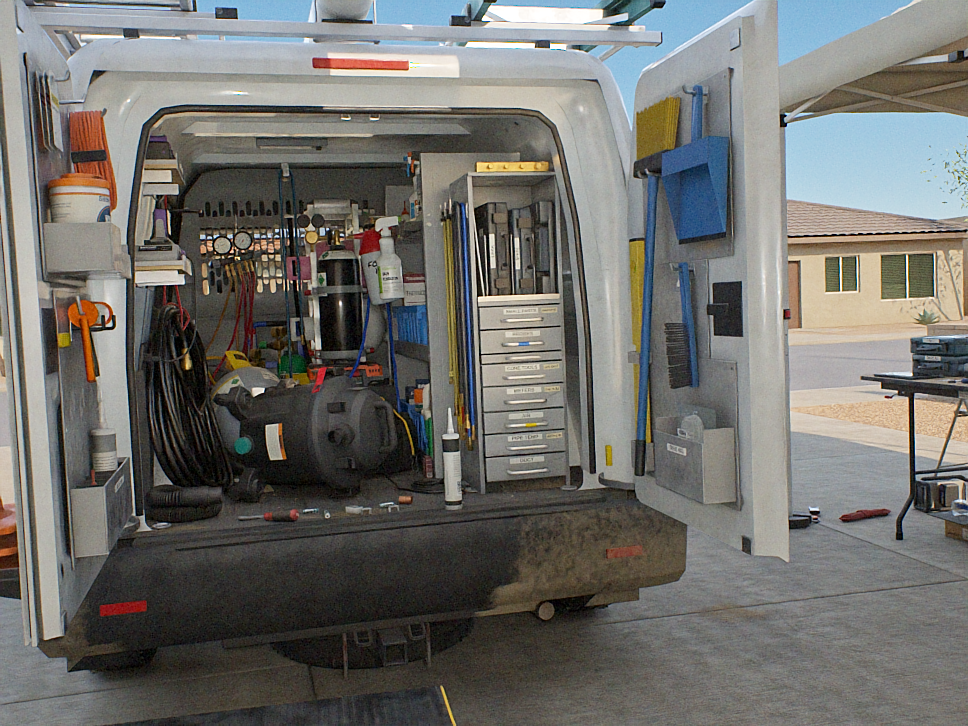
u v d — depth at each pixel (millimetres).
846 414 8835
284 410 2936
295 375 4212
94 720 2811
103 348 2544
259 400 3019
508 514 2717
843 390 10938
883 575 3881
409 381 4068
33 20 1832
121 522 2093
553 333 2972
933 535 4469
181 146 3586
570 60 2742
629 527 2783
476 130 3557
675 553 2846
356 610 2603
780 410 2042
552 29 2975
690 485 2167
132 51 2462
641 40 3046
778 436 2048
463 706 2782
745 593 3715
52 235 1772
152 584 2471
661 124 2318
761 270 2038
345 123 3505
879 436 7473
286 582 2549
